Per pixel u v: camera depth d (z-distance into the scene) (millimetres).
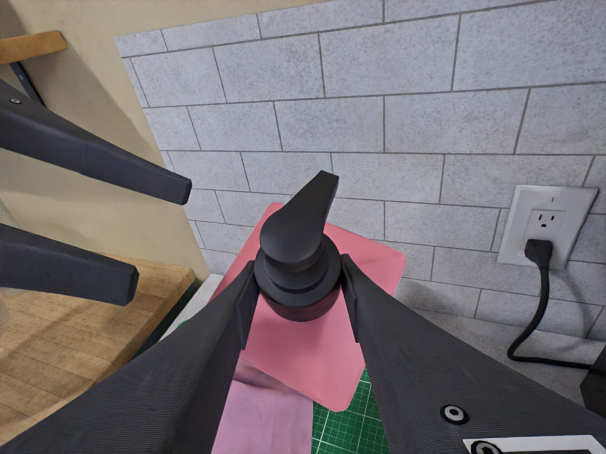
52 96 636
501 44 343
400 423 58
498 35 340
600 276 451
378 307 94
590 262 445
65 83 604
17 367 650
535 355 511
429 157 439
